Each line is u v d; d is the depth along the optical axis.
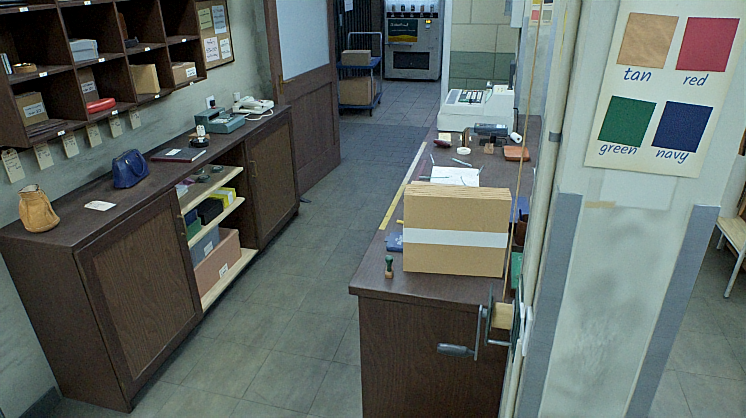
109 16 1.989
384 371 1.602
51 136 1.748
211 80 3.152
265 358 2.449
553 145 0.710
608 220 0.664
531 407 0.848
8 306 1.925
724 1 0.517
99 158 2.313
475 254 1.448
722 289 2.884
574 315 0.745
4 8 1.569
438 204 1.391
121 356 2.032
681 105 0.573
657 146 0.600
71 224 1.878
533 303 0.844
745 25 0.521
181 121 2.895
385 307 1.479
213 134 2.877
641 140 0.602
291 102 3.815
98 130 2.230
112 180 2.271
